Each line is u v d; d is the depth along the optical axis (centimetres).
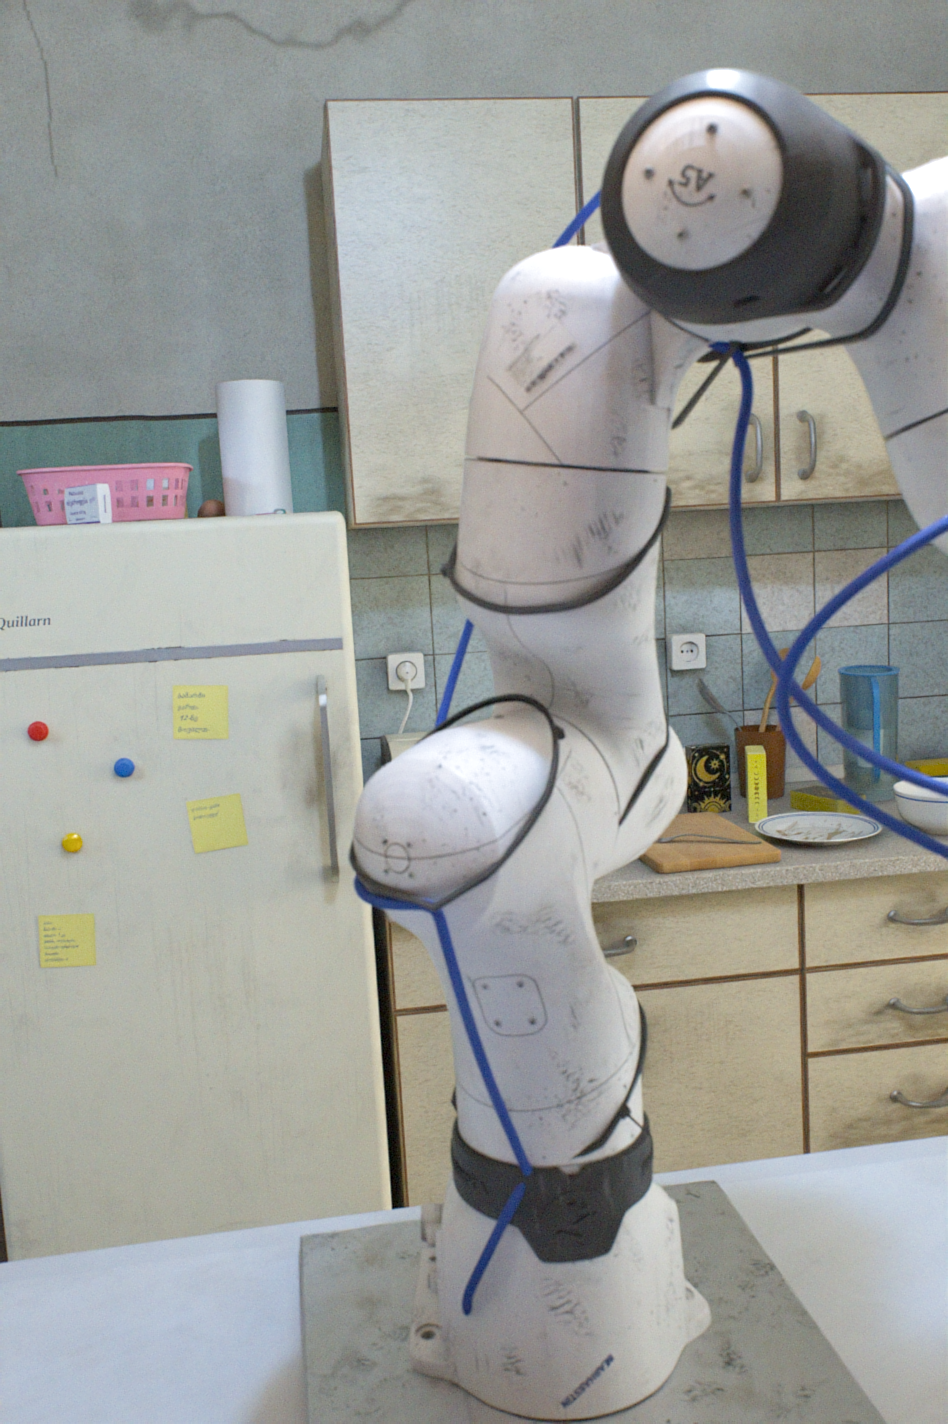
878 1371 73.0
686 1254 83.6
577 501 62.1
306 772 175.7
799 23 231.1
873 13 232.7
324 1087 181.8
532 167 197.7
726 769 224.1
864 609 245.9
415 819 60.3
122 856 173.7
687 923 190.4
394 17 221.5
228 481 203.9
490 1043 68.1
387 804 61.5
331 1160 183.3
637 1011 71.5
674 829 206.9
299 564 172.0
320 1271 84.0
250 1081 180.2
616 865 71.5
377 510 201.1
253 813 175.4
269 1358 77.1
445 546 233.3
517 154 197.1
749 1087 195.2
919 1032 198.0
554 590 63.1
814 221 51.6
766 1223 88.9
